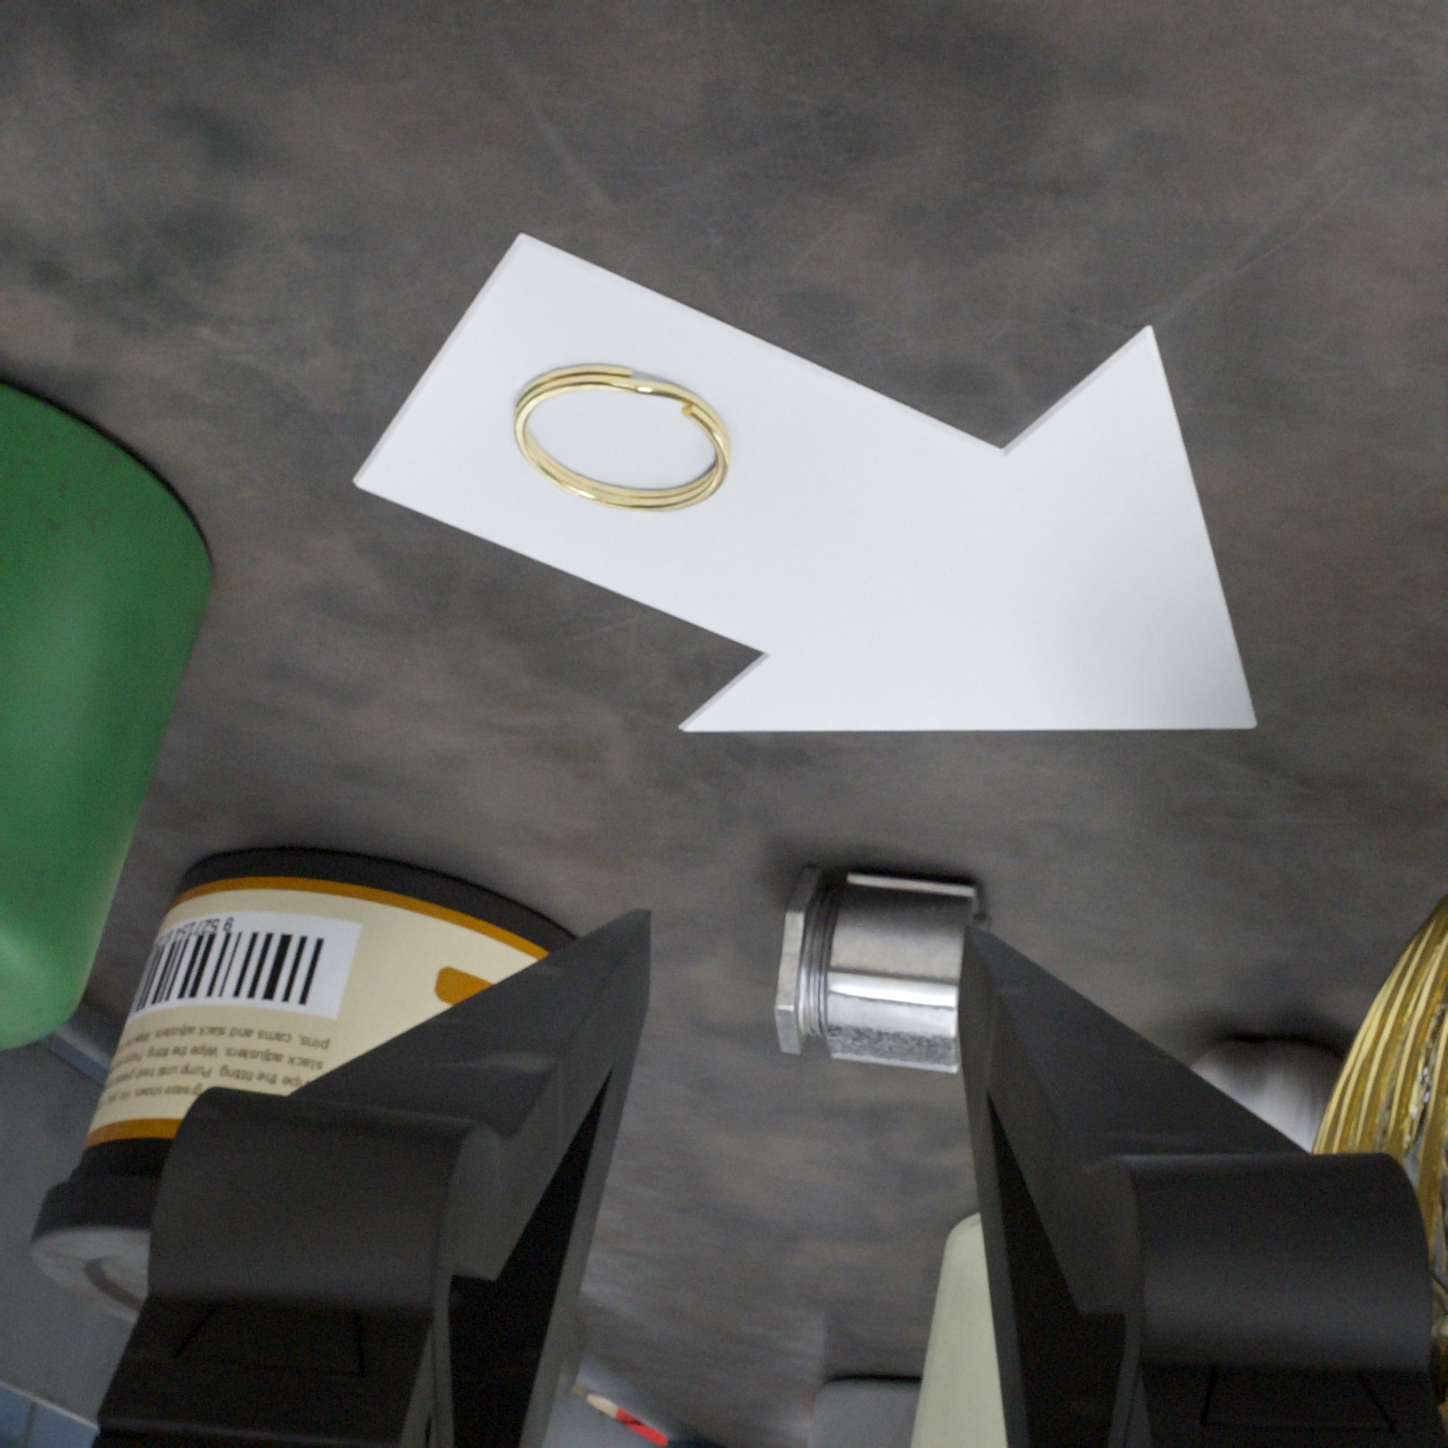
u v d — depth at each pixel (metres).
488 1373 0.183
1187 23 0.231
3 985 0.320
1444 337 0.266
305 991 0.444
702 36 0.246
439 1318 0.148
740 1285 0.708
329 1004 0.443
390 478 0.335
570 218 0.278
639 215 0.275
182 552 0.351
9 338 0.321
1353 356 0.273
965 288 0.276
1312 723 0.350
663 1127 0.581
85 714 0.328
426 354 0.308
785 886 0.438
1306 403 0.282
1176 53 0.235
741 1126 0.569
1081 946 0.438
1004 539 0.320
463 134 0.267
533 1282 0.190
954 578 0.331
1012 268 0.271
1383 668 0.332
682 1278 0.713
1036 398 0.292
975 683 0.356
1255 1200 0.147
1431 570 0.309
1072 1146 0.168
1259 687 0.344
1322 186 0.248
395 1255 0.146
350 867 0.458
